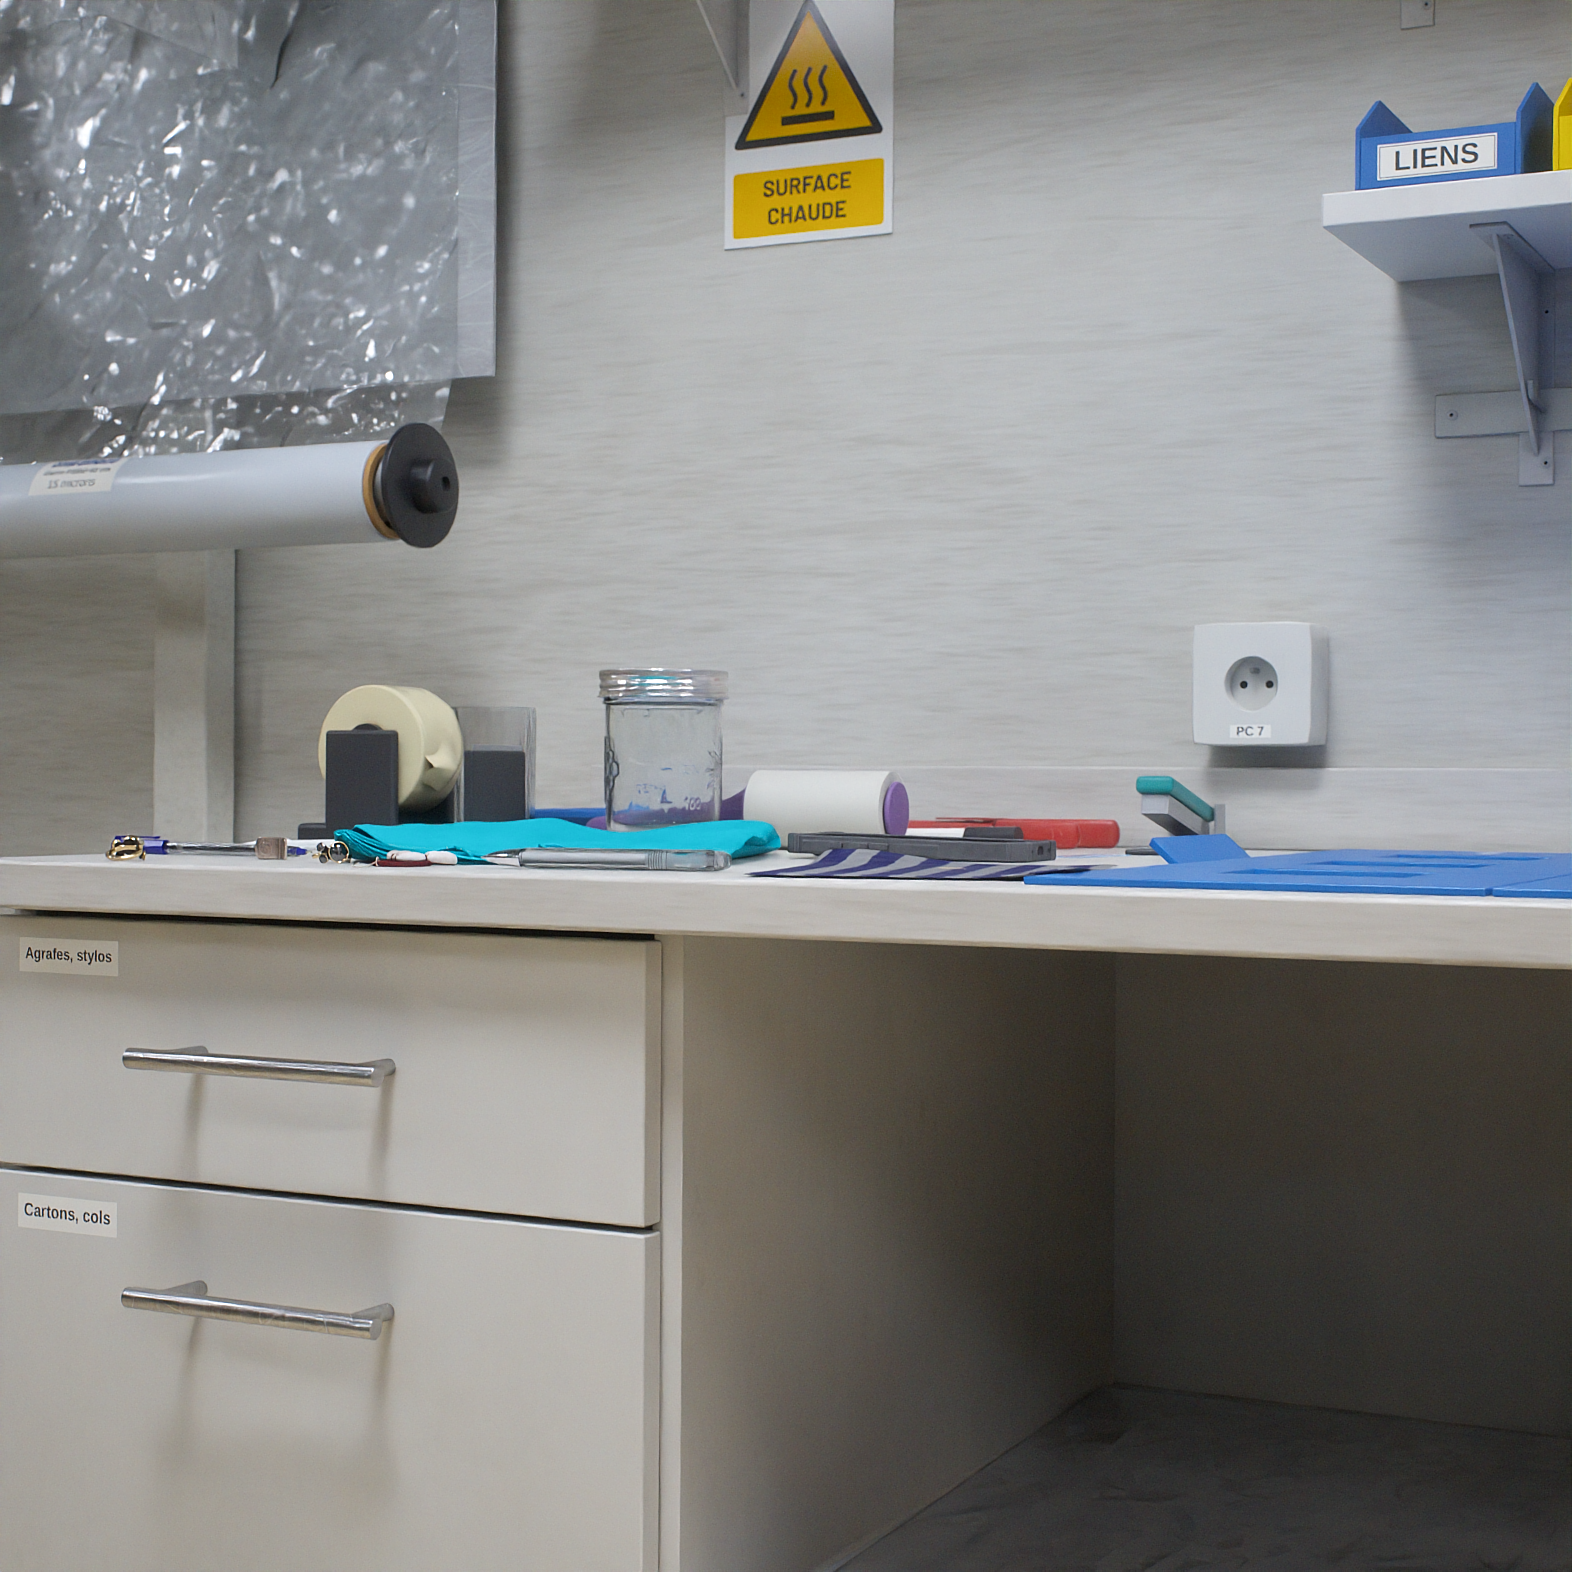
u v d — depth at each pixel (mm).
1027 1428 1742
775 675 2043
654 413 2094
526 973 1326
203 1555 1425
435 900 1322
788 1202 1415
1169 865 1377
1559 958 1062
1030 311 1942
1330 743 1836
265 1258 1404
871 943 1510
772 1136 1397
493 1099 1336
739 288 2058
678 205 2084
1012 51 1949
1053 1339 1785
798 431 2033
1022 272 1945
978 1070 1659
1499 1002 1768
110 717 2361
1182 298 1887
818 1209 1449
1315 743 1813
